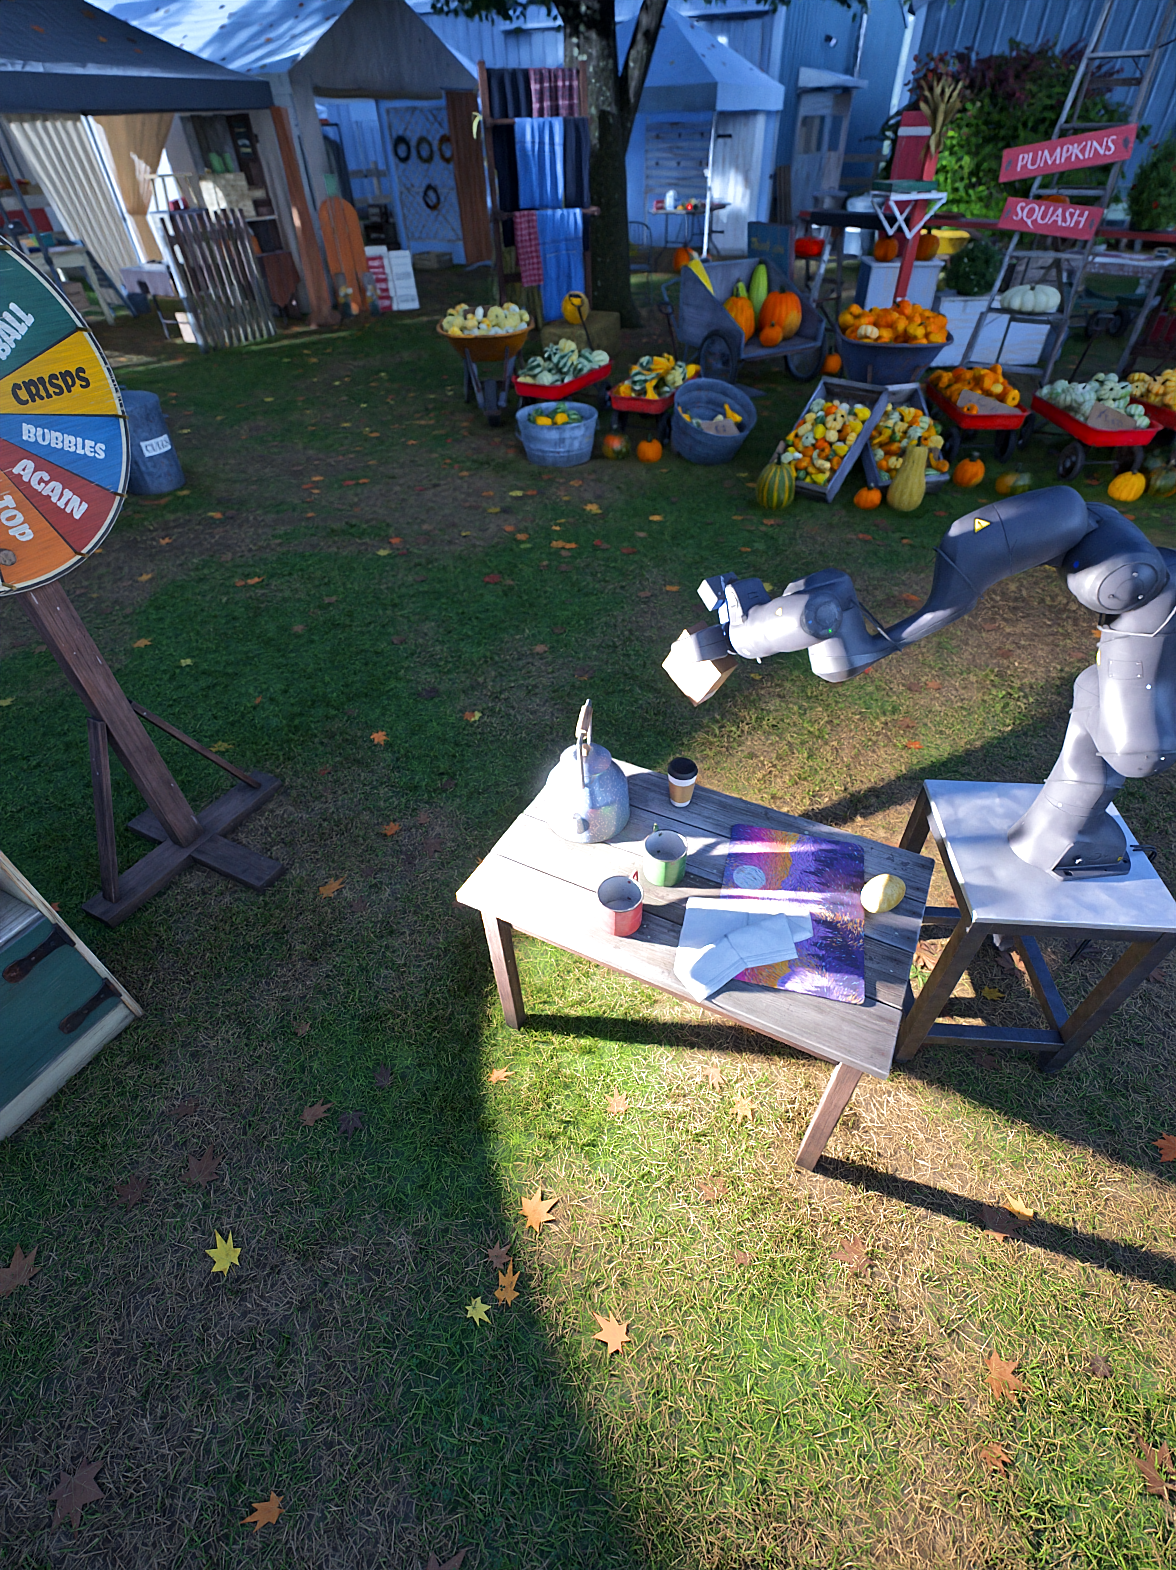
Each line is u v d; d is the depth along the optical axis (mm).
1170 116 10996
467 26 14953
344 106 16997
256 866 2195
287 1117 1674
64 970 1623
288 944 2022
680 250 10705
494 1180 1564
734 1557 1137
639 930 1369
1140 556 961
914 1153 1592
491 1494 1205
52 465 1579
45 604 1692
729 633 1196
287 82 7840
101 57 6320
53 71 5788
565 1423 1268
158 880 2166
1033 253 4979
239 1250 1472
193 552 3931
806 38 14138
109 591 3613
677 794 1578
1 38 5805
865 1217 1501
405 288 9007
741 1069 1738
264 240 7972
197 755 2649
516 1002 1745
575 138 6360
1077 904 1354
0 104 5542
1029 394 5883
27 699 2917
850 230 11317
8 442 1496
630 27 9979
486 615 3357
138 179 8671
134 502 4485
